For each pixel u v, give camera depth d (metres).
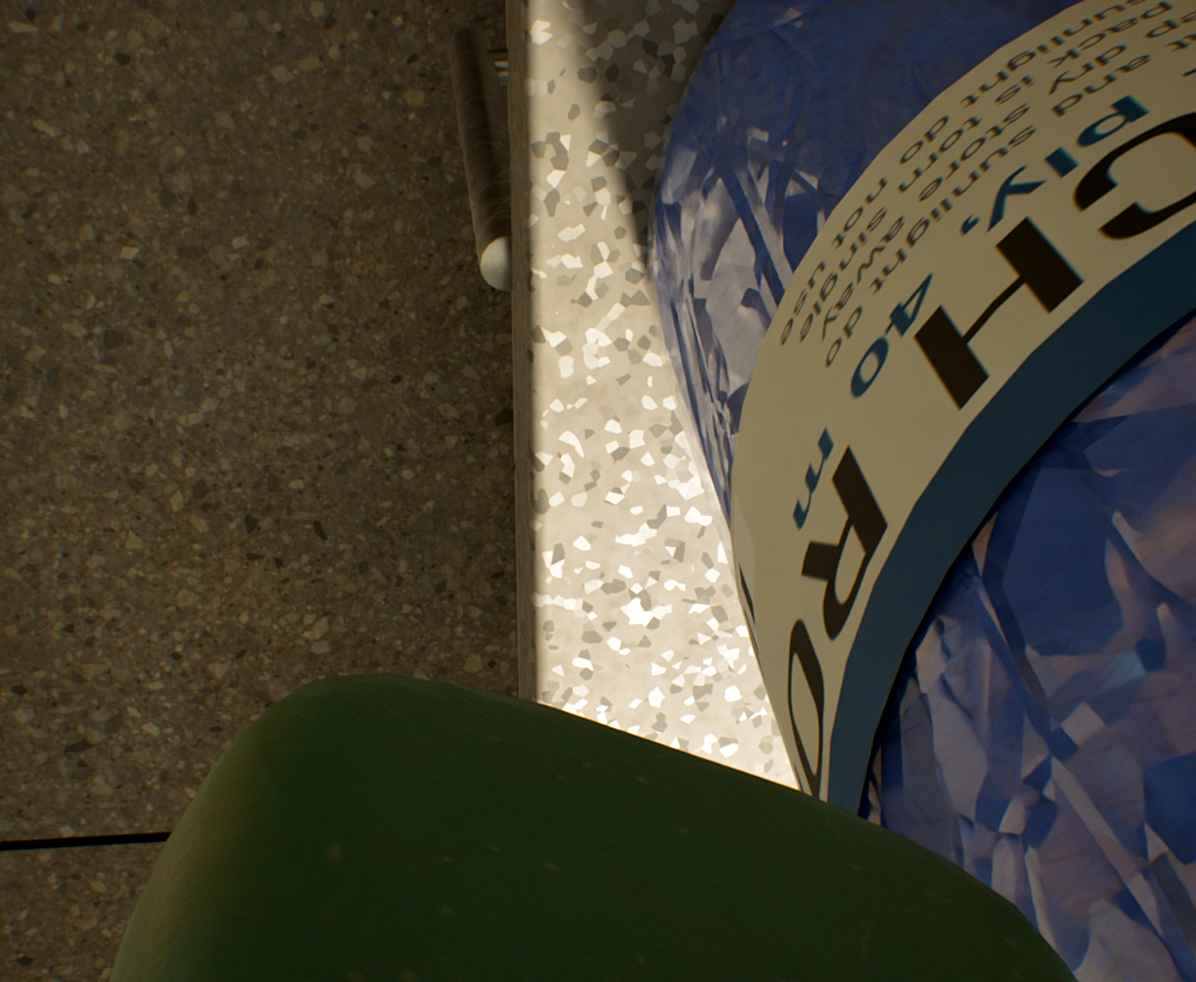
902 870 0.063
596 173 0.323
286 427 1.294
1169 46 0.205
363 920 0.050
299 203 1.231
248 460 1.302
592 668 0.364
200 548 1.326
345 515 1.325
